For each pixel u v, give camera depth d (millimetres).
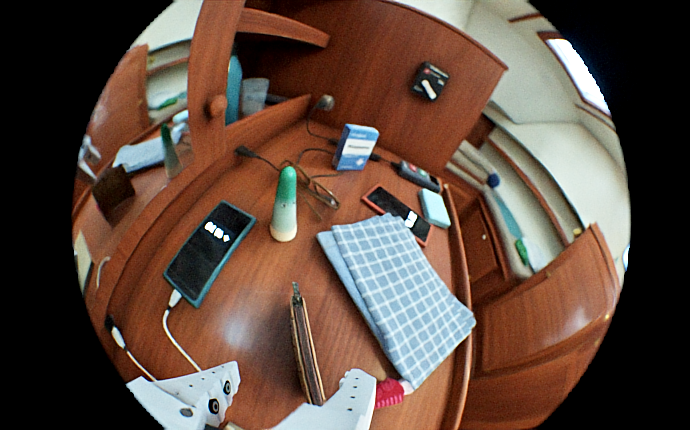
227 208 221
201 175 208
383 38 294
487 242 1225
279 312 175
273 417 87
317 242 253
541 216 1134
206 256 169
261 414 84
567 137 542
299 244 241
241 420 67
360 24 271
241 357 124
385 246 268
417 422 109
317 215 267
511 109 1008
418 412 122
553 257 924
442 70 303
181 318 115
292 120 440
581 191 503
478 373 749
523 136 1090
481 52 228
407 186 437
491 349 793
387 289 222
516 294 845
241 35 141
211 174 233
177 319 111
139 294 91
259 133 323
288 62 382
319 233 240
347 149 341
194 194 207
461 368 163
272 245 225
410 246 287
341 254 235
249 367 120
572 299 330
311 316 185
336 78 409
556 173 781
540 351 378
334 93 445
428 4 287
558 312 405
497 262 1046
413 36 268
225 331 135
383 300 209
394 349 164
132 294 83
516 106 920
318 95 457
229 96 216
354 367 158
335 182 350
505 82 774
